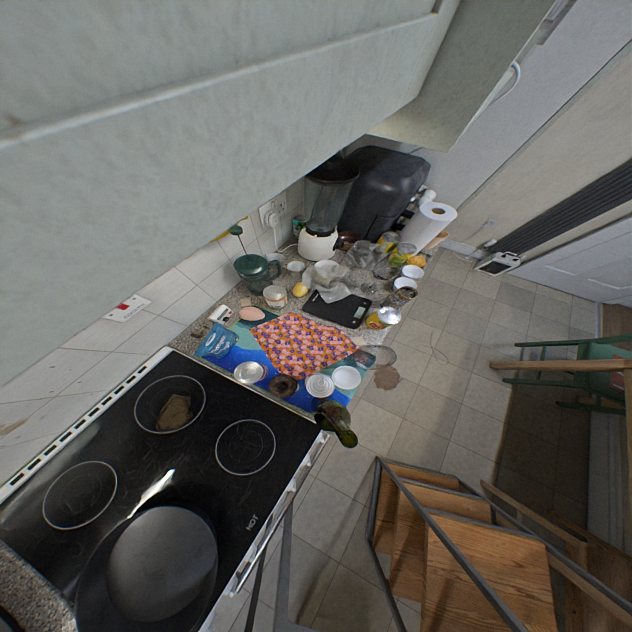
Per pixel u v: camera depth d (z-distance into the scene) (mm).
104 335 416
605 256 1457
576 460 1234
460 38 197
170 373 577
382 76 153
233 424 523
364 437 1249
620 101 943
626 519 1017
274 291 606
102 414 522
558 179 1268
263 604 921
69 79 50
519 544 707
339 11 98
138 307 432
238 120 85
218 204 104
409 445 1238
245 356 608
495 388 1422
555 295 1839
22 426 394
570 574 667
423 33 163
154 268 97
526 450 1250
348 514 1077
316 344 628
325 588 951
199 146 79
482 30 189
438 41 195
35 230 57
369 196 643
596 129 1041
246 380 480
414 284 707
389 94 181
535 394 1413
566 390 1434
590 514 1107
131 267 87
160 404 538
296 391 559
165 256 97
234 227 413
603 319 1734
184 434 508
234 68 75
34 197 53
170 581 389
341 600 935
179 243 99
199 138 77
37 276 64
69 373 405
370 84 147
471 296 1797
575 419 1345
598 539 925
